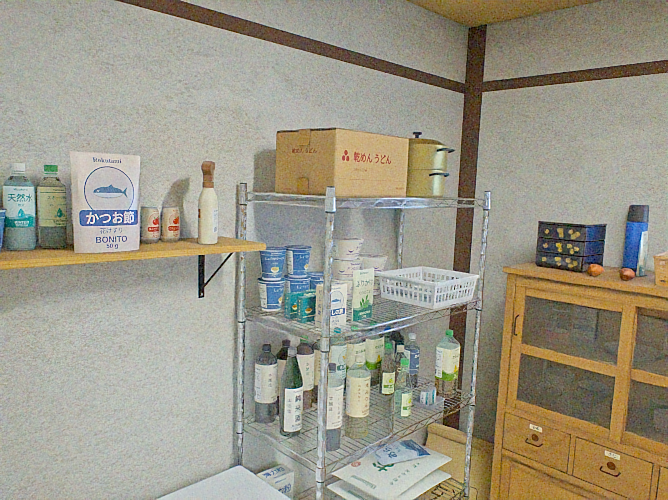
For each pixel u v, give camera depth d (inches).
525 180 98.86
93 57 56.65
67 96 55.30
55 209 52.17
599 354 80.20
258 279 71.96
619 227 88.03
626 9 85.21
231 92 68.96
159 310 65.41
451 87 102.86
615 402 74.59
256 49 70.88
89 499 61.97
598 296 74.99
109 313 61.08
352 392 69.55
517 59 98.43
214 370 72.13
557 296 79.42
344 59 82.13
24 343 55.16
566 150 93.26
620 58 86.28
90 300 59.39
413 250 100.62
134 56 59.67
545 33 94.51
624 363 73.43
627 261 83.66
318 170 63.46
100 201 51.00
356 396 69.43
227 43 67.72
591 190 90.76
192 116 65.49
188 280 67.74
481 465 98.56
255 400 73.78
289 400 69.39
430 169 76.82
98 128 57.85
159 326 65.66
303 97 77.49
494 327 105.29
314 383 80.60
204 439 72.29
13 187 49.29
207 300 70.07
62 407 58.61
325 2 78.32
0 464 54.90
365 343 86.30
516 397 85.18
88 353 59.92
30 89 52.86
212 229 60.80
